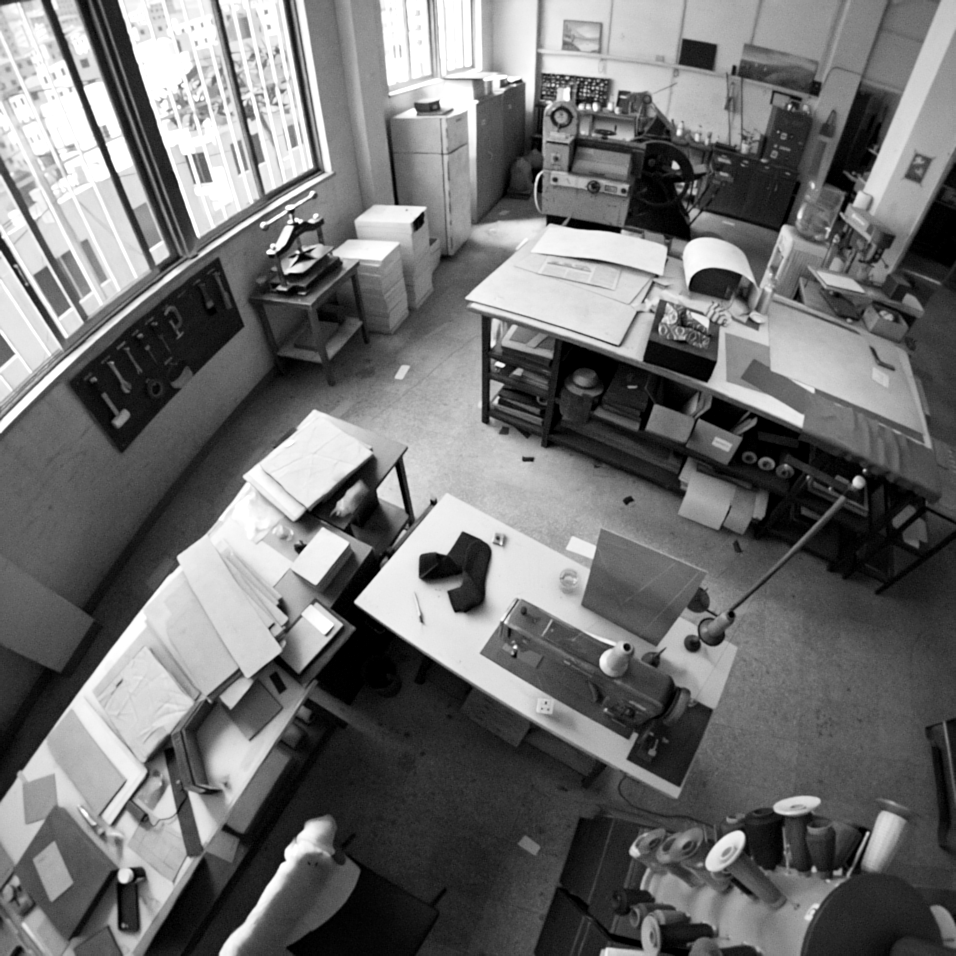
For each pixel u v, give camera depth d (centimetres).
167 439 257.0
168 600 141.2
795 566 229.4
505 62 512.9
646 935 57.1
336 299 389.2
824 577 223.4
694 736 117.9
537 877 149.9
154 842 99.4
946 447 180.5
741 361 201.0
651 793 167.7
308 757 164.2
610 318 219.4
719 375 194.4
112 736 117.3
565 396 249.2
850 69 352.9
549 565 156.3
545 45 487.8
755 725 180.3
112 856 95.2
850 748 165.6
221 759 117.1
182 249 229.1
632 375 242.9
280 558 160.3
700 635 112.6
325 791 173.4
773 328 219.5
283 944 103.1
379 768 180.1
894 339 225.9
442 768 180.2
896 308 228.4
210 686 122.5
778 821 58.1
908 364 205.0
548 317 219.8
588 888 112.1
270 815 148.9
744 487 241.3
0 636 156.4
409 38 345.0
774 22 361.1
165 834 101.3
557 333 213.6
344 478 172.7
